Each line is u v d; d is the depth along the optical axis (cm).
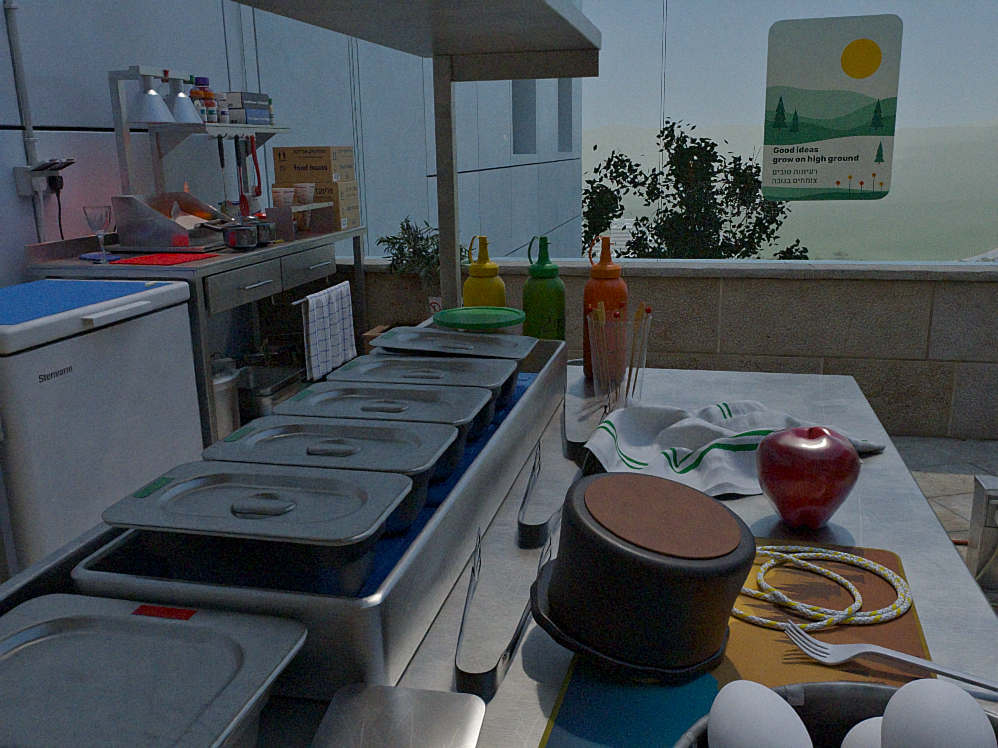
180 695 42.6
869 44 351.6
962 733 34.5
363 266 400.1
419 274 376.4
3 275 276.9
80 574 53.4
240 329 419.8
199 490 59.7
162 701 42.1
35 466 206.9
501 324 104.7
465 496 66.5
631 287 382.7
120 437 236.8
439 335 103.0
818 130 363.4
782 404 108.4
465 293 122.5
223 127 340.9
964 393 362.7
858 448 89.5
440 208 124.2
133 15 334.0
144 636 47.8
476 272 121.4
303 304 334.7
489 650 56.6
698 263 384.7
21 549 209.8
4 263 277.1
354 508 56.2
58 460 214.2
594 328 118.9
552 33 98.9
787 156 368.5
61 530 216.2
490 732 48.7
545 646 57.0
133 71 291.0
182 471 61.4
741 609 60.7
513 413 83.7
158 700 42.2
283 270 321.8
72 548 56.2
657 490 57.4
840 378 119.8
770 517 75.9
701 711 49.9
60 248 291.9
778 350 375.3
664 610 50.2
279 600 50.2
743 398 111.3
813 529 73.1
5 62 274.5
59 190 290.6
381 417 72.9
